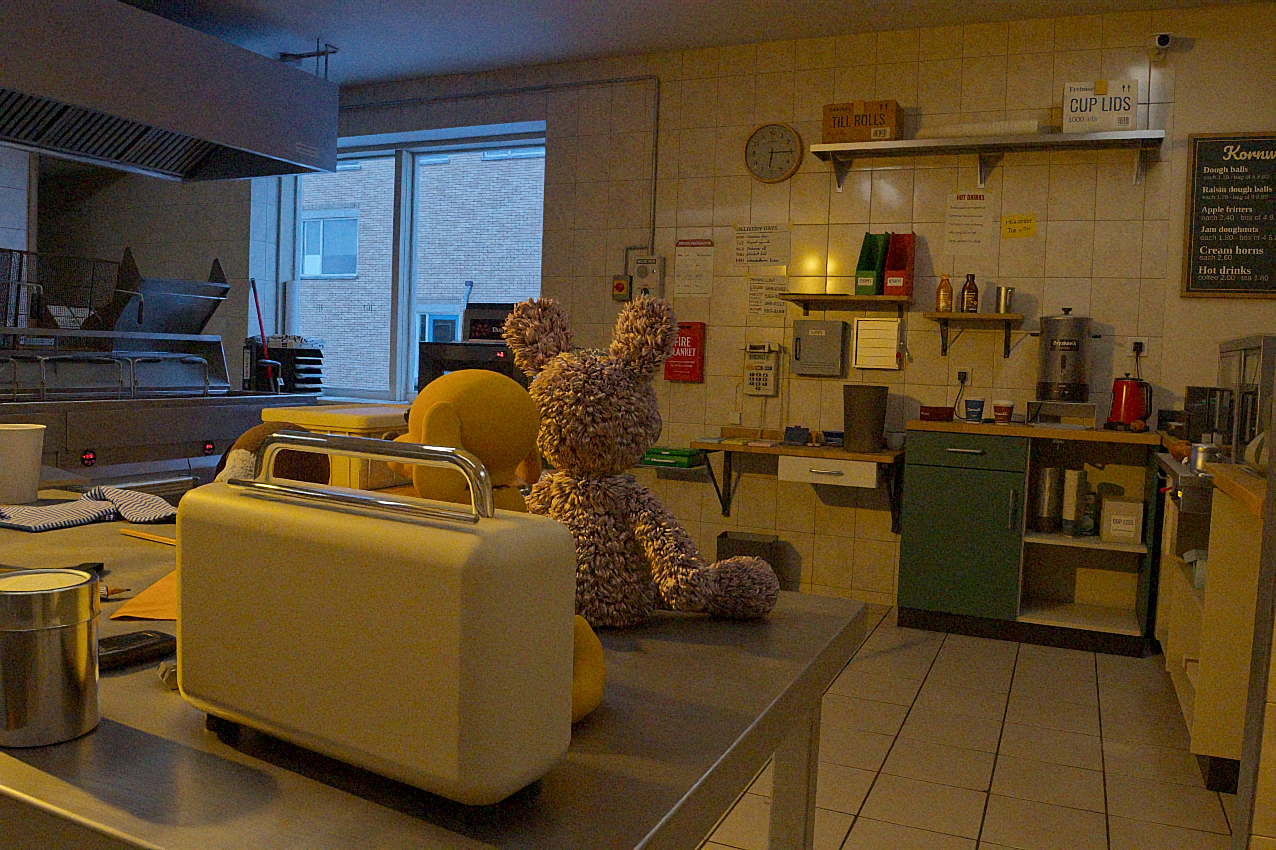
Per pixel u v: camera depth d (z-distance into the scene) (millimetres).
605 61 5193
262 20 4710
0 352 4278
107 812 483
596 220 5253
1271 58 3930
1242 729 2592
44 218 7157
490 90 5495
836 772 2719
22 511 1275
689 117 5010
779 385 4873
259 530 547
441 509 492
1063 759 2843
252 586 551
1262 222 3958
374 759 508
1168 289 4136
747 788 2604
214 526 566
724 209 4953
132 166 5194
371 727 507
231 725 602
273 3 4469
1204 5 4013
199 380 5157
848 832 2366
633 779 556
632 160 5152
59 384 4394
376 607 501
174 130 4122
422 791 529
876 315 4661
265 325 6462
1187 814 2482
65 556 1059
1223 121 4018
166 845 455
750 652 812
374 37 4946
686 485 5100
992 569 4070
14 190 5954
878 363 4636
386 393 6324
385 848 465
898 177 4591
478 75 5524
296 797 514
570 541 524
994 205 4419
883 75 4598
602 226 5240
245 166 5314
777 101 4816
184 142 5159
